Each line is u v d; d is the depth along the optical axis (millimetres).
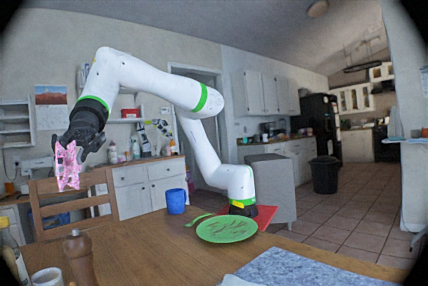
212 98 843
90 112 546
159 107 2678
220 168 1075
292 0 2716
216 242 597
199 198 3690
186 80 768
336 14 3193
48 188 925
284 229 2174
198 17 2692
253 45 3678
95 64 577
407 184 1657
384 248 1501
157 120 2233
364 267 388
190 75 4179
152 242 632
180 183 2344
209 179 1114
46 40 1885
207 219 780
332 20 3351
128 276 460
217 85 3481
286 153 3421
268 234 610
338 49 4521
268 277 413
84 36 2126
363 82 5453
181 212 869
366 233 1802
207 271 463
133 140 2451
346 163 5407
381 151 4756
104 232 731
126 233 712
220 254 531
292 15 3049
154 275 461
